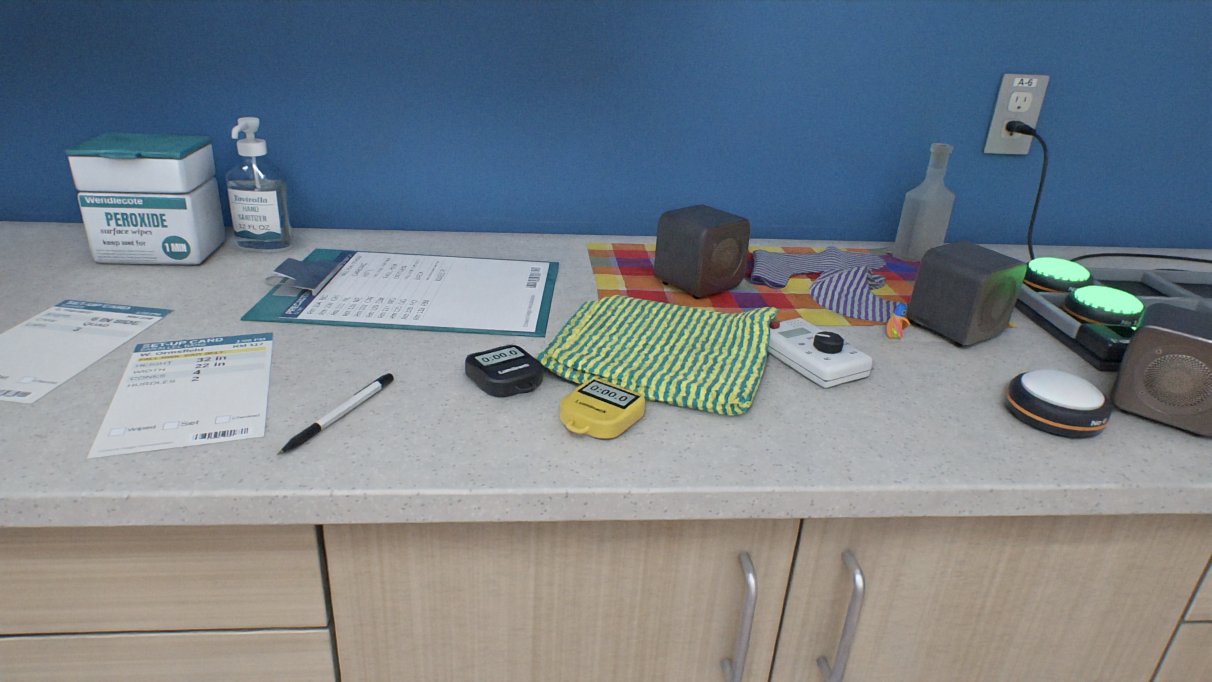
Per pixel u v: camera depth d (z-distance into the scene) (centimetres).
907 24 107.0
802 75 108.8
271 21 100.5
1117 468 65.3
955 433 69.2
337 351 77.5
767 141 112.4
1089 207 120.9
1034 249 120.2
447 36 103.0
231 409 66.6
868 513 62.1
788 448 65.6
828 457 64.6
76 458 59.3
